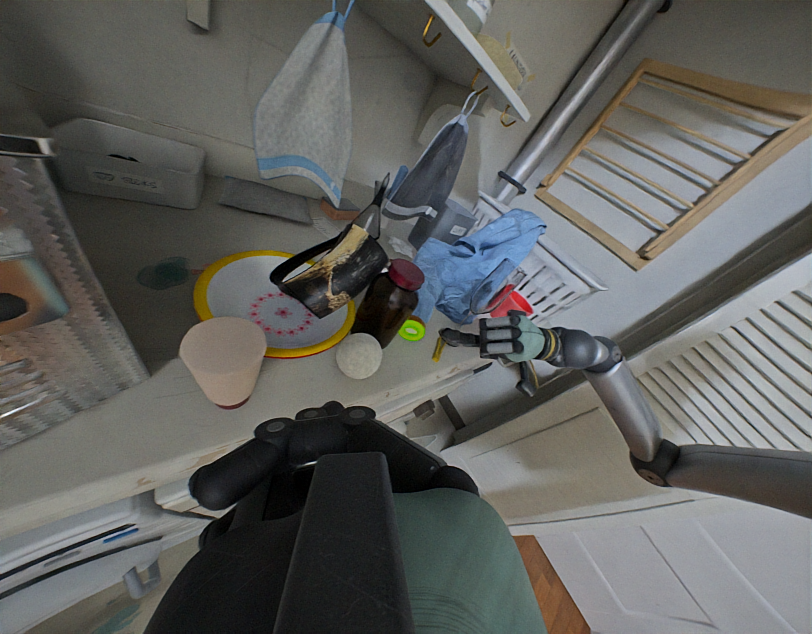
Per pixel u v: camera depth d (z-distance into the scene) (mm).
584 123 804
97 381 165
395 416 465
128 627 472
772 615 556
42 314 105
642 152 688
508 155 935
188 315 282
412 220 956
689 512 545
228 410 237
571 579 1018
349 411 102
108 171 309
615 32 613
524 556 1081
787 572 539
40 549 148
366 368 301
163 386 221
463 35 322
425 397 479
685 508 551
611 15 624
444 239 749
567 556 1035
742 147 514
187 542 634
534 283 687
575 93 730
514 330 346
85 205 304
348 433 92
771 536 557
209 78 403
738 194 534
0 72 87
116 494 162
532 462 886
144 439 187
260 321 321
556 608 960
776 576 552
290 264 364
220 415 230
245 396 220
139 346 232
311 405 284
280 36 404
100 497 155
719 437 500
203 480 61
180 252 337
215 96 428
